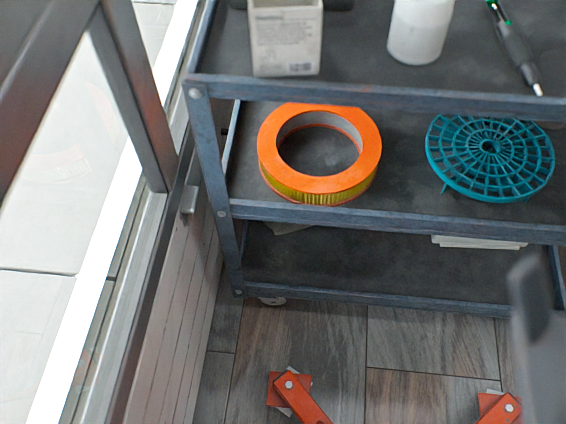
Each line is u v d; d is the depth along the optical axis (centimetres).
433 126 102.4
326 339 139.9
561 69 73.1
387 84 72.0
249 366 136.3
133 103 73.3
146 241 86.9
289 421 128.9
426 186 101.7
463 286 129.2
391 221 95.1
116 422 75.3
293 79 72.7
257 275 131.5
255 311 144.4
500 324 141.4
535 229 92.3
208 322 135.9
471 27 78.2
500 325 141.3
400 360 136.6
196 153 108.6
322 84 69.6
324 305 145.1
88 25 57.4
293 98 71.5
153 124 80.3
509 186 94.1
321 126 110.3
